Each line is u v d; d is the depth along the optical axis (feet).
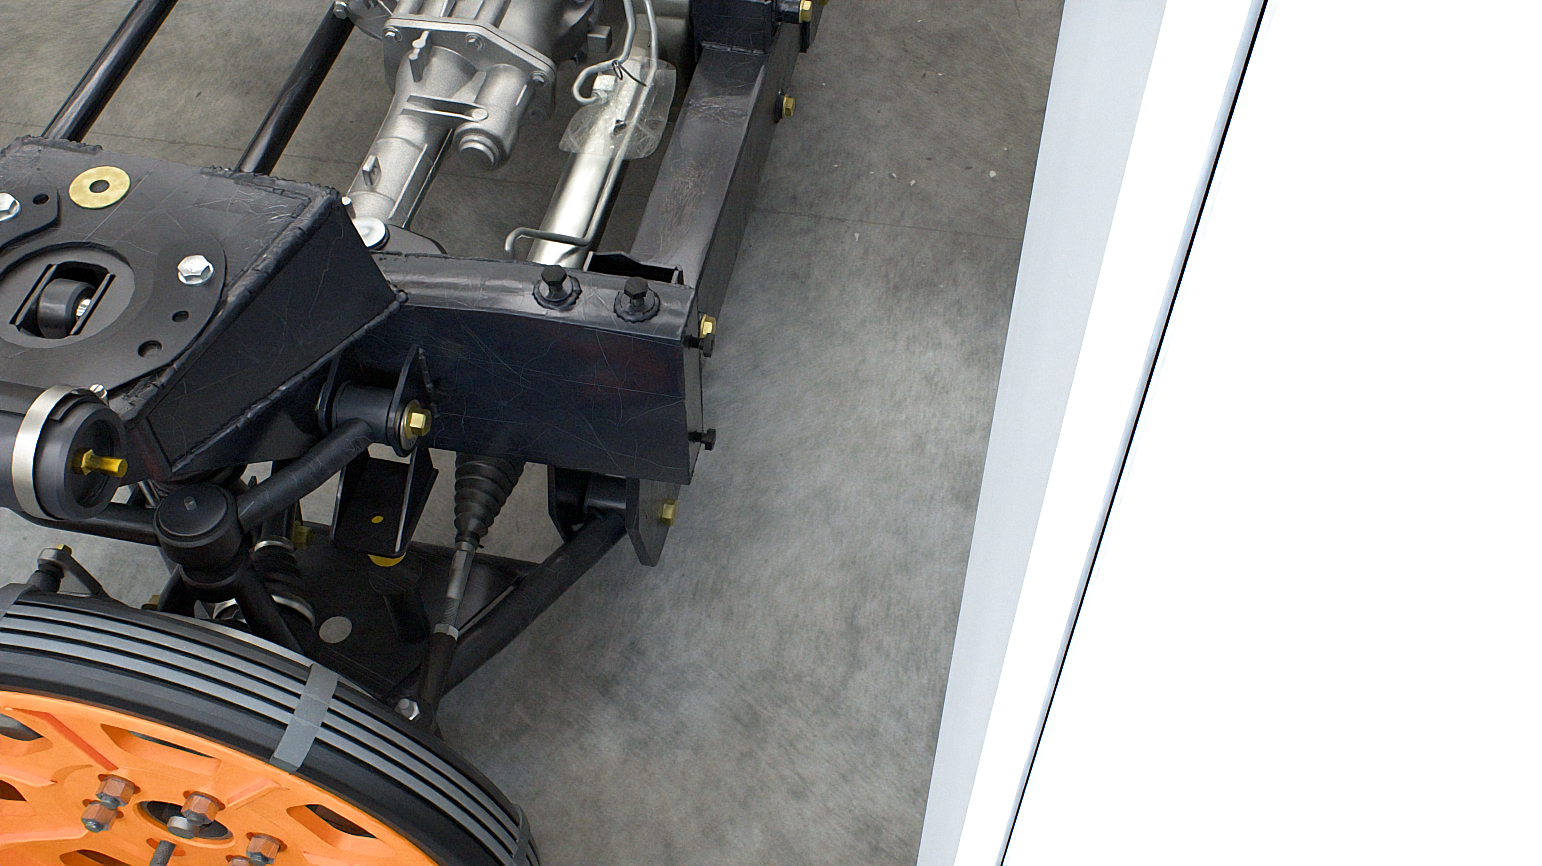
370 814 3.698
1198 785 0.575
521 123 6.116
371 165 5.488
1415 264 0.364
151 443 3.679
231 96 7.396
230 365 3.801
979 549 1.674
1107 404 0.454
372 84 7.456
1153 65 0.364
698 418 4.537
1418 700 0.502
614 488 5.470
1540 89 0.322
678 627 5.702
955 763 1.054
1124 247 0.406
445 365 4.348
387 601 4.933
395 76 6.060
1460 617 0.464
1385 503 0.431
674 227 5.697
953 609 5.757
